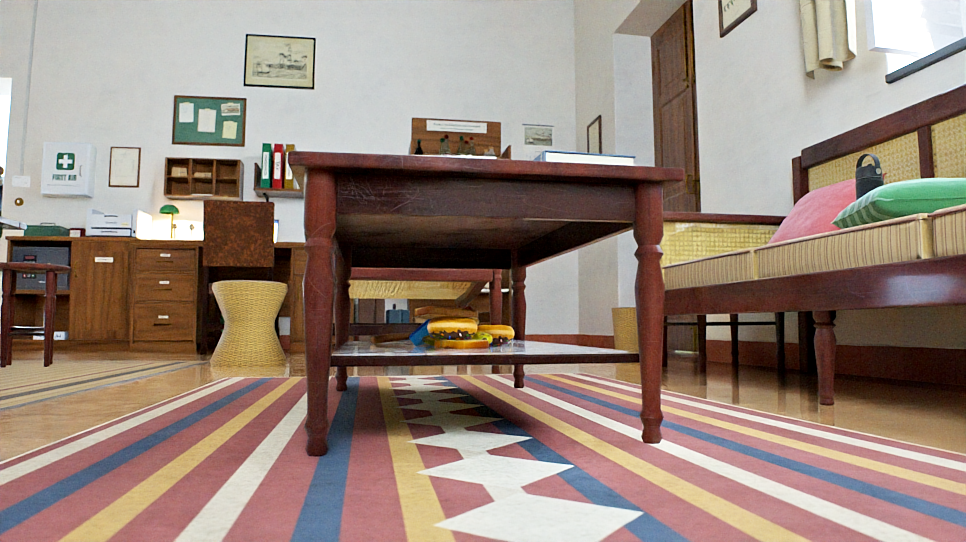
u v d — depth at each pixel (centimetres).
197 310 435.0
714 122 335.0
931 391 172.7
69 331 437.9
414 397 165.7
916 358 204.6
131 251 447.4
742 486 72.8
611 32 480.6
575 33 566.0
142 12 504.6
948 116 185.3
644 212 101.7
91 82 493.8
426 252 187.5
